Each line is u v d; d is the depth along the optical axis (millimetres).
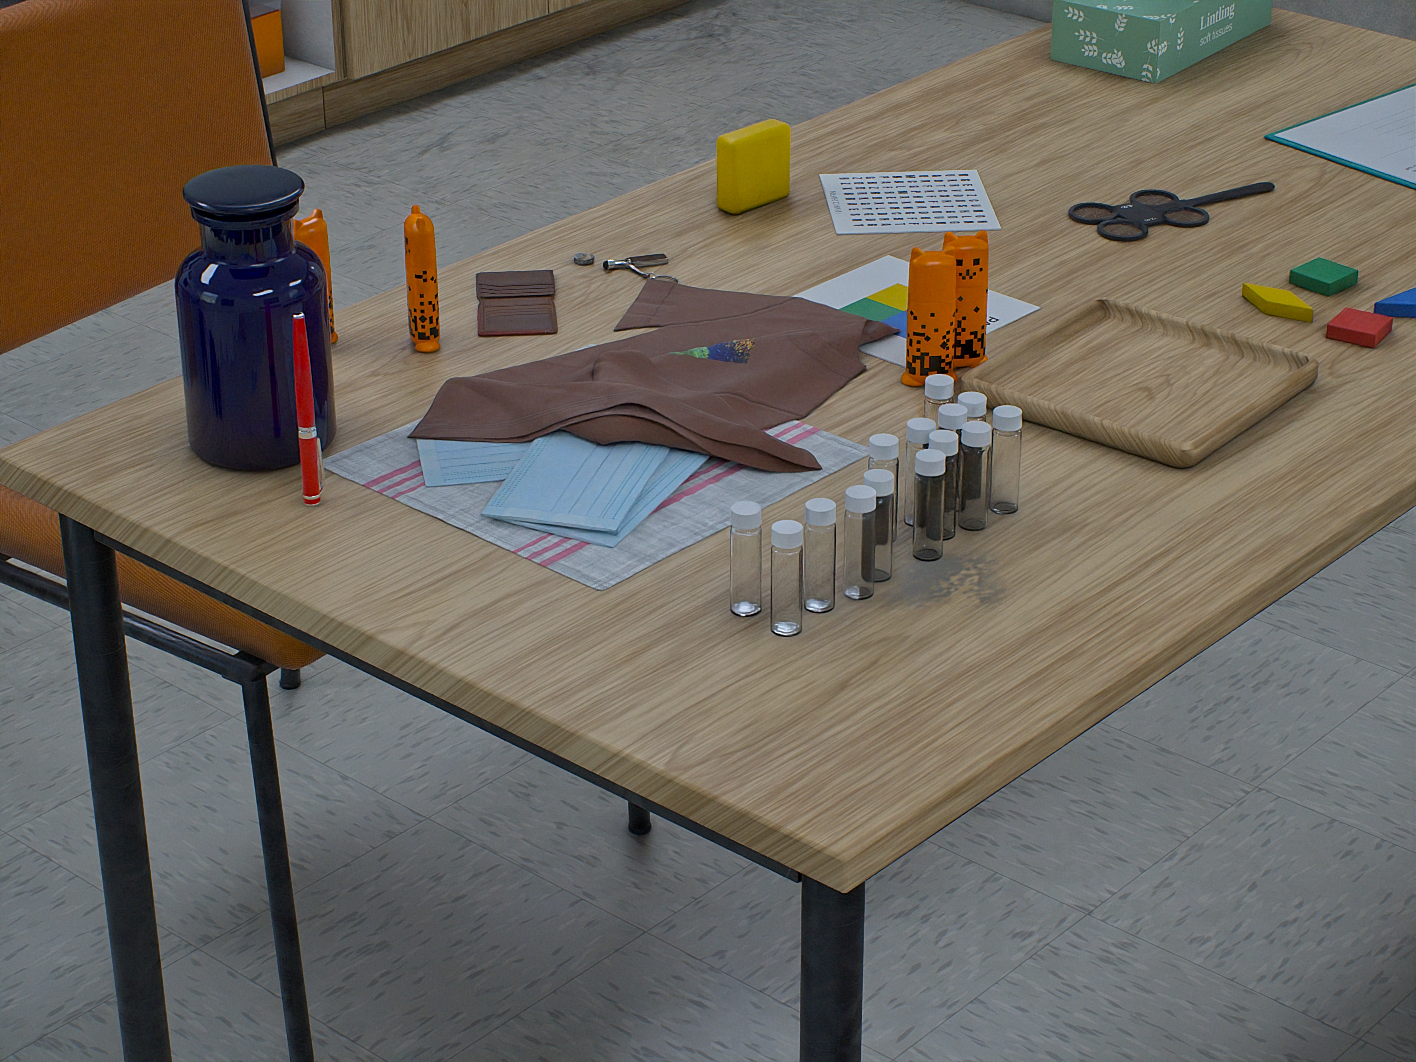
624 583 1991
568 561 2016
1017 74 2896
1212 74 2895
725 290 2428
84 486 2121
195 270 2092
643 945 2890
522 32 5194
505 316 2373
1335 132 2740
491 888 2976
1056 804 3107
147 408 2235
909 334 2246
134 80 2816
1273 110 2804
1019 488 2112
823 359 2283
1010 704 1851
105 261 2817
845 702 1854
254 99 2943
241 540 2047
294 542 2044
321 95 4882
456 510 2082
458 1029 2773
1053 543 2038
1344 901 2948
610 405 2149
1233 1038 2754
